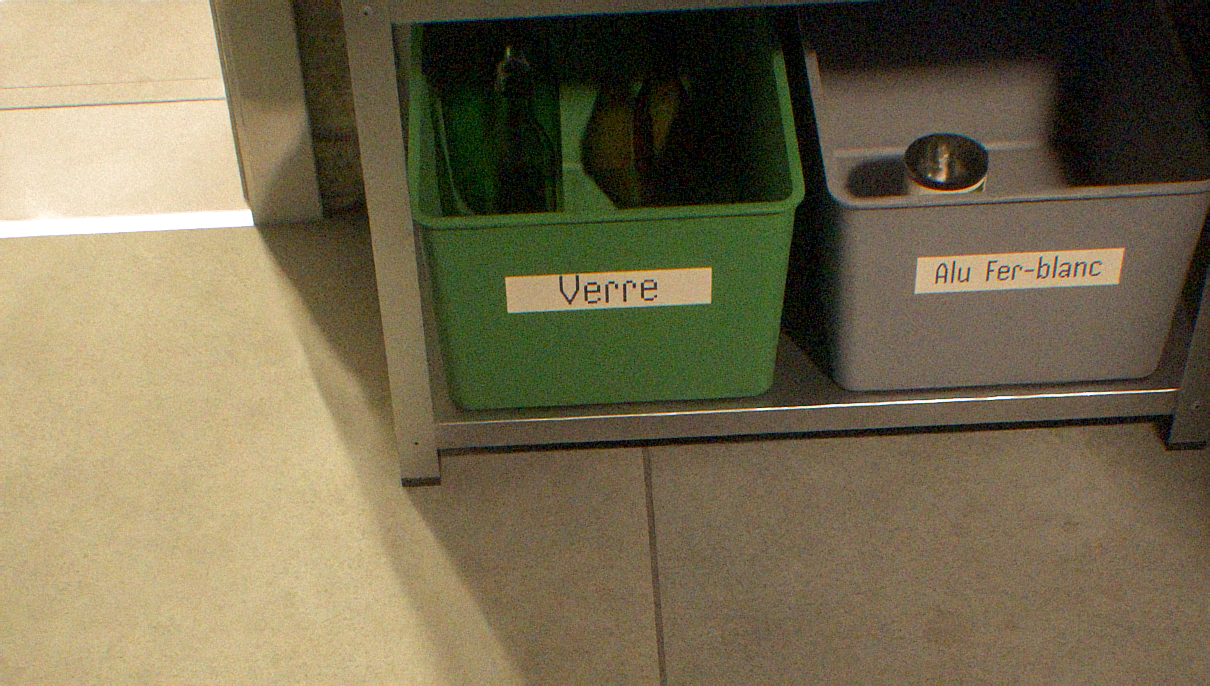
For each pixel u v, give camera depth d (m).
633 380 1.940
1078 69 2.124
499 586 1.924
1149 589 1.896
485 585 1.926
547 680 1.853
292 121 2.170
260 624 1.905
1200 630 1.864
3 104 2.417
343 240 2.243
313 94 2.163
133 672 1.874
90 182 2.320
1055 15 2.082
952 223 1.812
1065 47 2.107
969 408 1.963
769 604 1.900
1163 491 1.972
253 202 2.242
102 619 1.915
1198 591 1.892
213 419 2.076
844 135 2.168
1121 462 1.997
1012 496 1.974
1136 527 1.944
